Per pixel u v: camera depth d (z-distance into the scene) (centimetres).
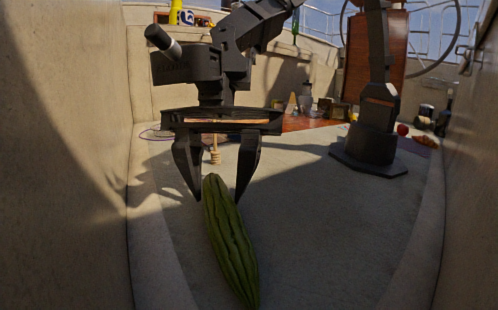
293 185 27.4
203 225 18.9
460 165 19.8
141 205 21.2
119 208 16.8
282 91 104.6
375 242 15.8
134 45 54.6
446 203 20.1
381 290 10.6
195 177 21.0
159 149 39.8
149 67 61.5
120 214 16.5
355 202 23.0
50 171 5.3
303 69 107.6
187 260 14.4
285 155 38.8
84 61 10.5
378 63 28.4
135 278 11.8
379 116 32.5
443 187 25.2
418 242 14.6
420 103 104.4
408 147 49.7
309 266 14.1
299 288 12.1
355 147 35.7
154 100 67.7
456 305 5.1
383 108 31.2
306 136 53.8
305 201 23.6
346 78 91.0
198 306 10.5
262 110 17.4
